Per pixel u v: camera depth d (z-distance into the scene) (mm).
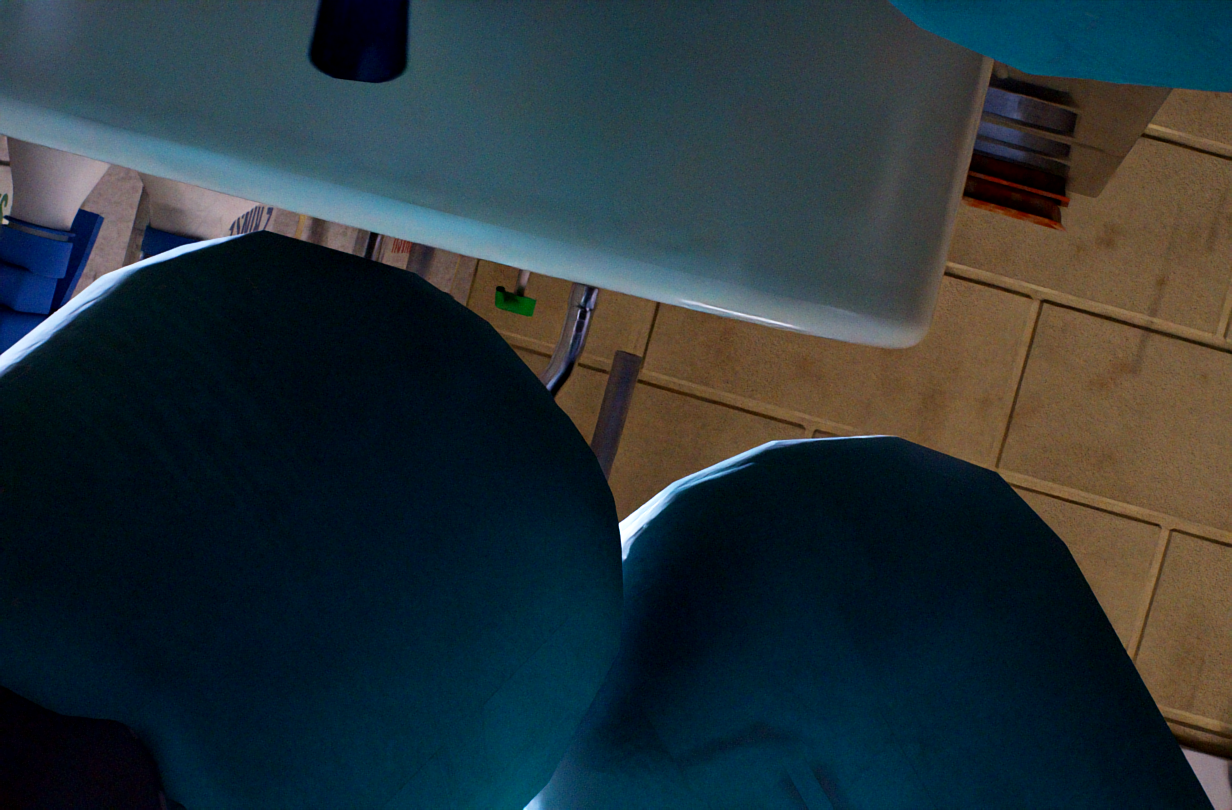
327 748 90
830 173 144
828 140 143
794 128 141
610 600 100
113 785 85
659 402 3734
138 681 87
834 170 144
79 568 88
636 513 113
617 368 3087
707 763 104
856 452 111
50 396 93
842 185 145
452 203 132
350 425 93
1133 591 3678
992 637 106
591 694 101
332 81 130
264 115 130
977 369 3689
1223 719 3670
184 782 86
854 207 146
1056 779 106
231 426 92
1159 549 3676
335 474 93
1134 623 3682
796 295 144
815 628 104
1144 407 3669
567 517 98
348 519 92
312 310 96
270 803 88
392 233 132
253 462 92
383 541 92
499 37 132
